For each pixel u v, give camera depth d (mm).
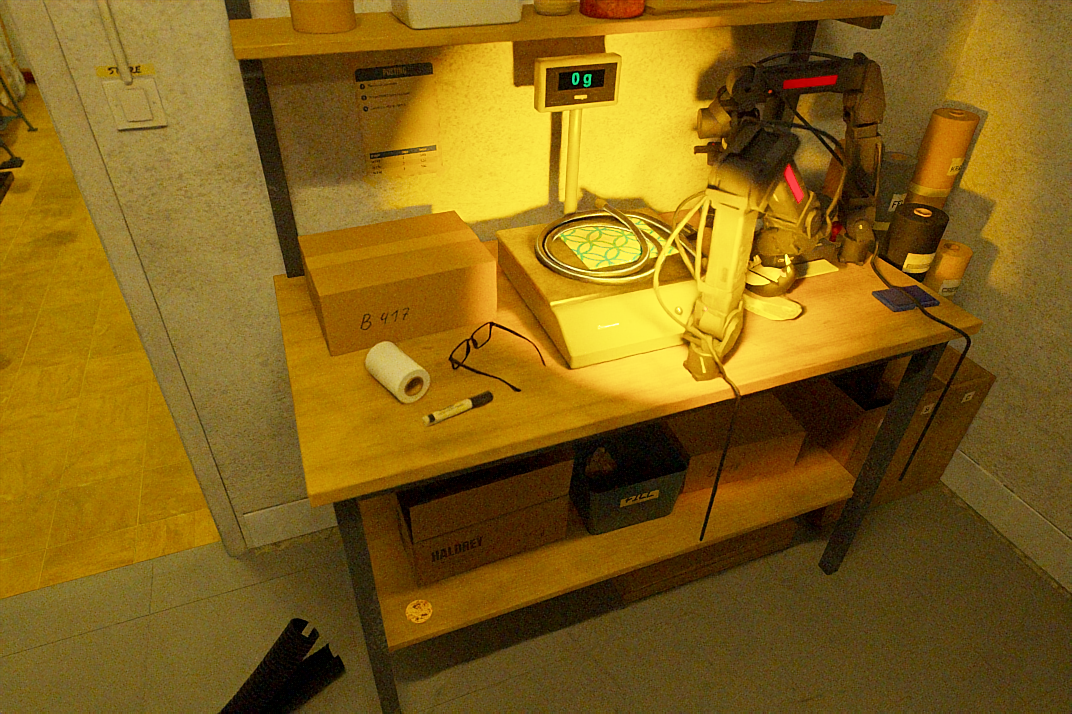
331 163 1419
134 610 1802
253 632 1758
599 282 1270
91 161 1245
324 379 1206
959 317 1403
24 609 1799
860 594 1878
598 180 1679
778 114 1729
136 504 2091
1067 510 1853
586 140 1604
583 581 1525
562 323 1229
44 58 1134
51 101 1174
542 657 1716
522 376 1222
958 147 1790
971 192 1924
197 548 1964
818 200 1259
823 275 1535
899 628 1797
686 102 1643
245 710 1470
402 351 1184
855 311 1415
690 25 1259
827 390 1903
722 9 1314
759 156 1030
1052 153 1704
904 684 1675
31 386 2534
